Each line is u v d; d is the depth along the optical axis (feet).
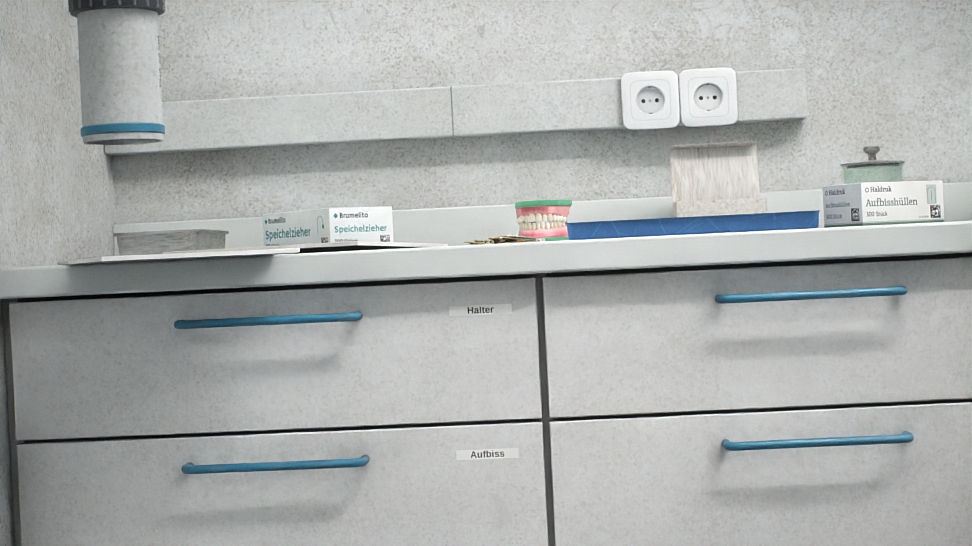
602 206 7.818
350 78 7.916
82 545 6.245
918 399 6.108
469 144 7.894
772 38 7.829
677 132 7.852
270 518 6.214
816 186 7.826
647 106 7.724
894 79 7.806
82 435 6.242
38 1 6.936
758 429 6.134
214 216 7.949
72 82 7.377
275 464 6.092
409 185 7.908
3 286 6.167
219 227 7.896
